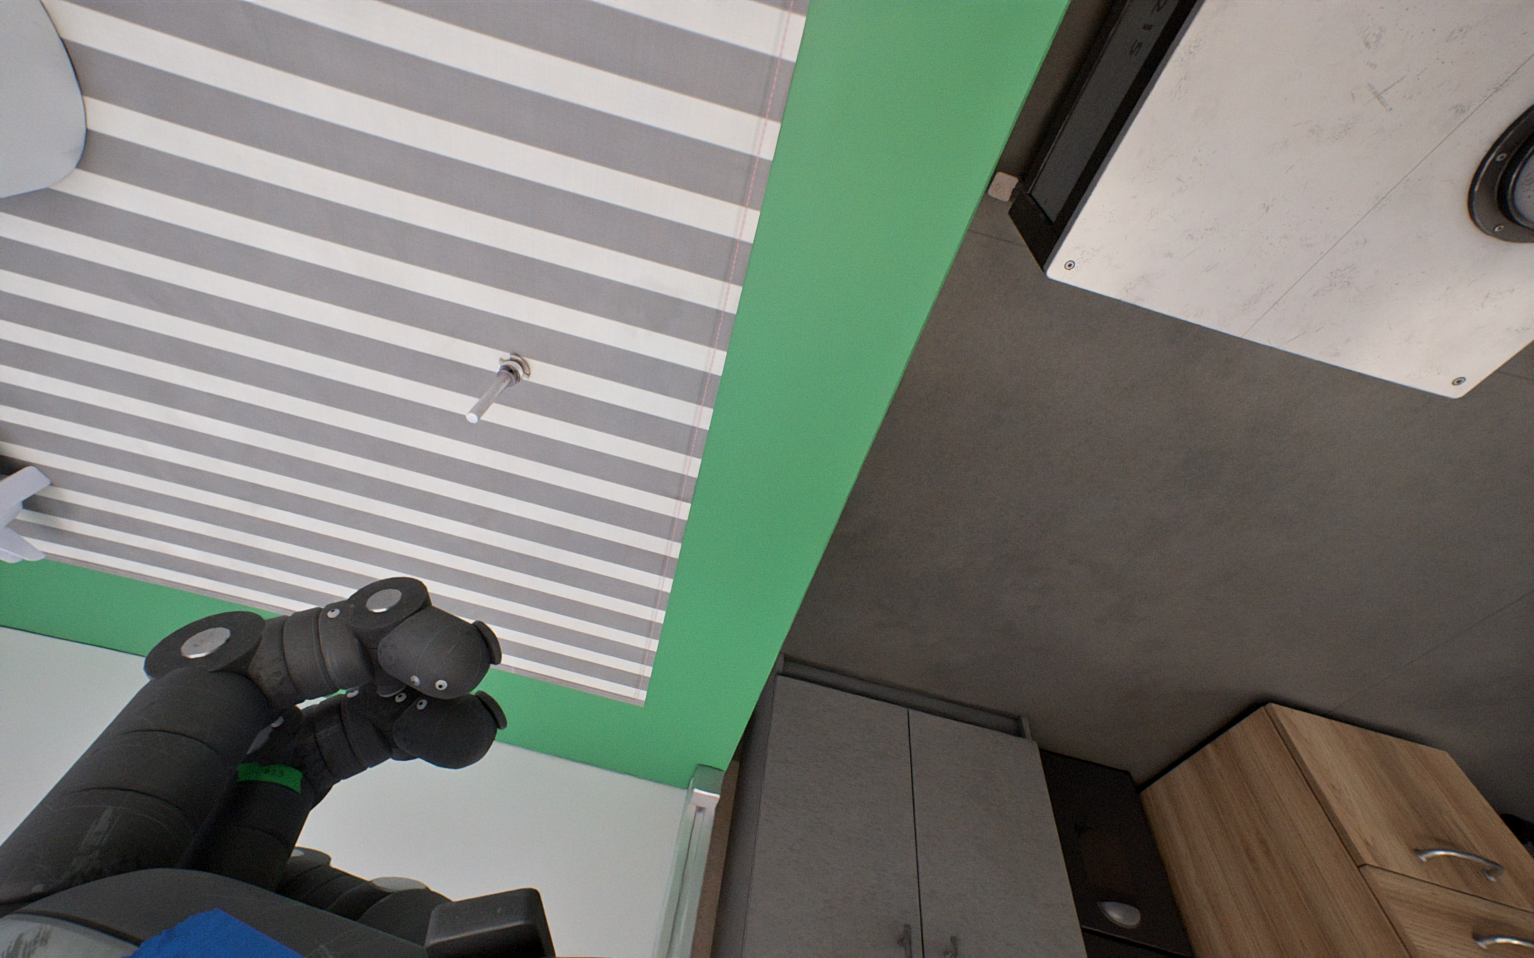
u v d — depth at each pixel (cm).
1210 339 104.6
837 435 37.1
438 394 39.2
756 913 123.3
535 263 33.0
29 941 8.7
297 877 15.7
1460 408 106.3
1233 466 118.3
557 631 52.6
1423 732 154.8
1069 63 84.9
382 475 44.2
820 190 29.0
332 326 37.1
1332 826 132.5
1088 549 135.2
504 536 46.3
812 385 35.3
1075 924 135.0
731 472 39.9
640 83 27.2
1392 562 126.5
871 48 25.4
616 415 38.3
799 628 164.5
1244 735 155.7
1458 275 67.8
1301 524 124.0
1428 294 69.2
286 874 15.8
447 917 8.7
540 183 30.4
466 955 8.8
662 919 55.4
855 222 29.6
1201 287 71.6
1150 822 176.9
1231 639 145.4
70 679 62.1
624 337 34.9
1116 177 66.2
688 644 51.4
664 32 26.0
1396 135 61.3
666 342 34.8
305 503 47.1
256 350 39.0
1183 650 149.7
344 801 59.2
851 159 28.0
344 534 48.7
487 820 60.6
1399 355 73.4
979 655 161.2
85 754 12.6
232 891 9.6
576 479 41.9
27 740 57.9
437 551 48.4
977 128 26.6
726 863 164.0
